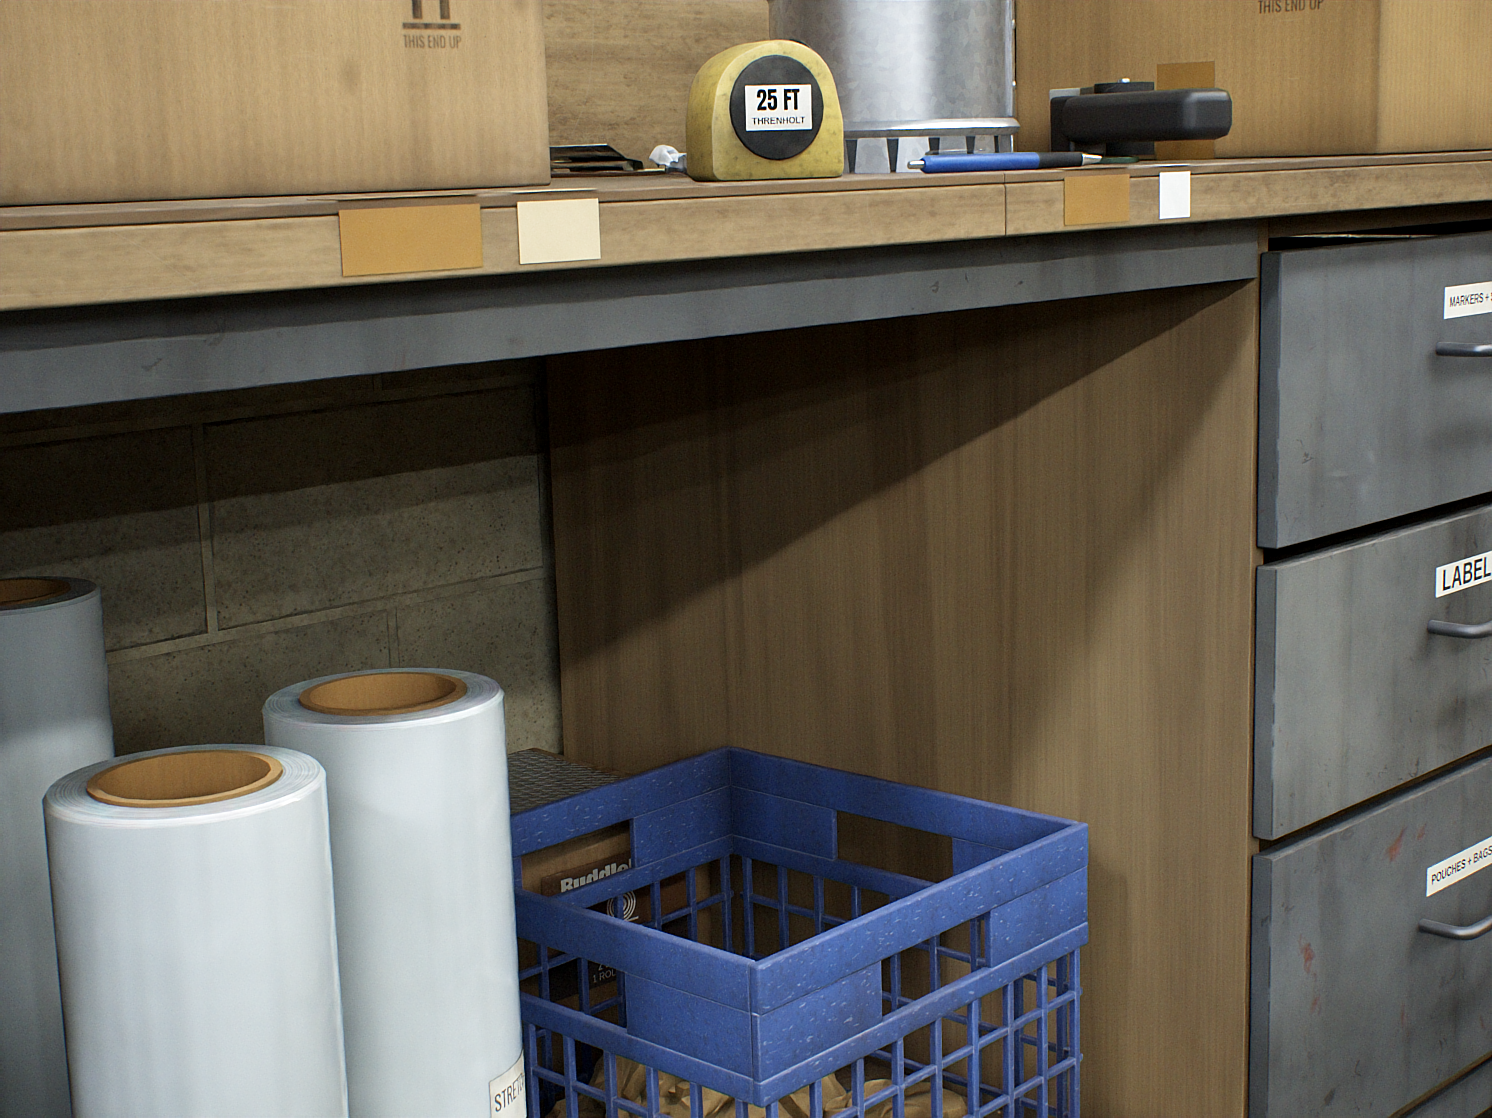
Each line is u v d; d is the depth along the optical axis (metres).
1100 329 1.484
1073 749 1.557
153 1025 0.927
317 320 0.893
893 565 1.656
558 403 1.914
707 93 1.071
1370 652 1.518
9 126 0.923
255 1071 0.942
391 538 1.865
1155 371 1.457
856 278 1.120
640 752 1.906
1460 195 1.488
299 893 0.950
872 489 1.659
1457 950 1.665
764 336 1.718
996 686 1.600
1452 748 1.621
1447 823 1.629
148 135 0.964
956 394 1.585
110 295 0.789
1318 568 1.455
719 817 1.652
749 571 1.771
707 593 1.812
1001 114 1.321
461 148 1.071
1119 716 1.523
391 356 0.921
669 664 1.861
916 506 1.630
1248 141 1.551
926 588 1.635
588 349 0.998
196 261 0.812
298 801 0.945
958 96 1.293
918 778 1.671
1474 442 1.592
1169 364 1.448
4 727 1.373
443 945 1.086
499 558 1.951
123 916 0.920
